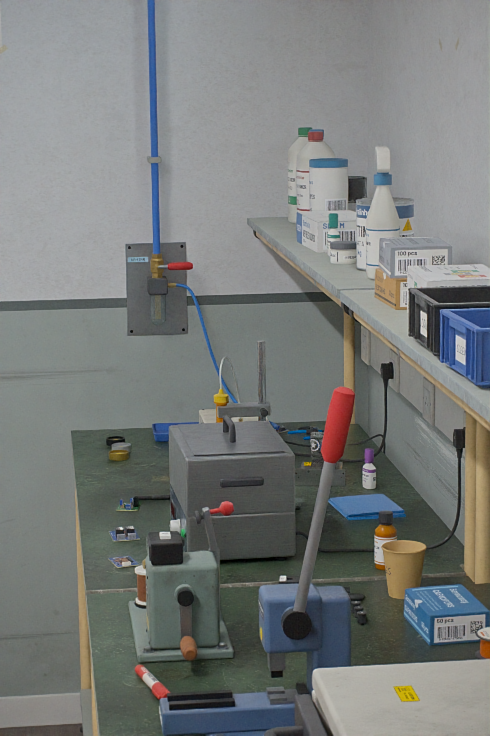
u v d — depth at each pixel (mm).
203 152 4365
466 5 3355
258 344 3872
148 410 4461
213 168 4375
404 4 3916
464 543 3520
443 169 3593
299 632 2354
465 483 3178
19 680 4544
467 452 3163
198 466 3196
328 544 3368
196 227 4395
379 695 1833
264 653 2766
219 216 4397
